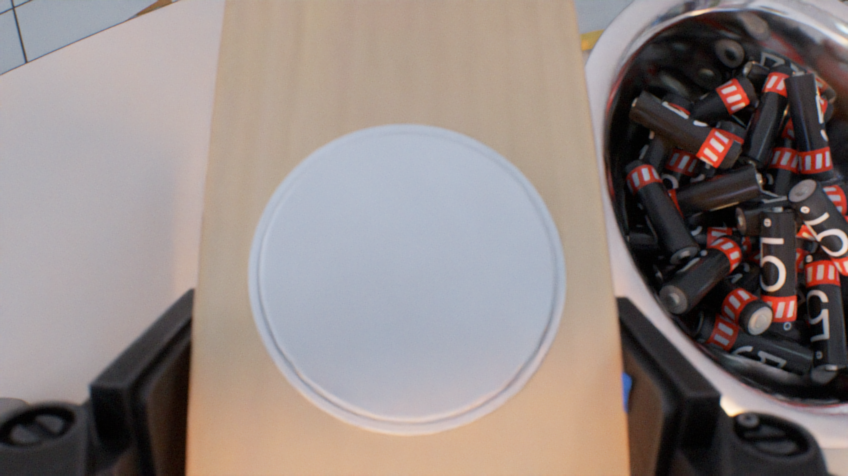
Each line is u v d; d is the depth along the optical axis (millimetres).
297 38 100
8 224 257
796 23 257
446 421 84
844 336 221
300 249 88
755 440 68
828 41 258
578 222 95
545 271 91
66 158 270
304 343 84
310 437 82
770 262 222
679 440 73
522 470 83
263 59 98
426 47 102
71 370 242
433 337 86
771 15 256
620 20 233
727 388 192
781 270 220
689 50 266
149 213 266
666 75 272
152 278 258
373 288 88
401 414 83
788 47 268
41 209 261
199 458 79
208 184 91
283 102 96
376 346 85
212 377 83
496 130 99
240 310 86
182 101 284
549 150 99
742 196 233
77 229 260
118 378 71
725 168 239
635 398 84
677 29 249
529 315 89
